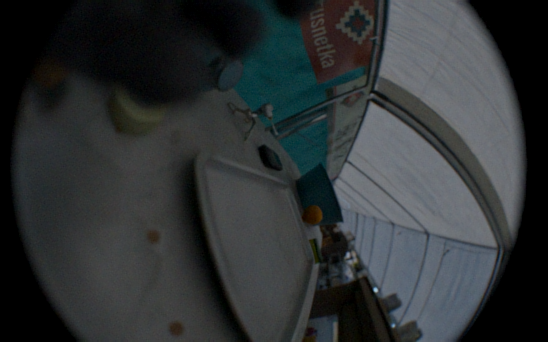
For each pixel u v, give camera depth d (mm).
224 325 70
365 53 526
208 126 191
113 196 53
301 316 142
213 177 157
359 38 429
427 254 1391
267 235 217
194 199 121
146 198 76
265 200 271
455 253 635
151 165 89
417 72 431
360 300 1235
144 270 51
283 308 148
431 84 394
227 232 138
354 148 2061
